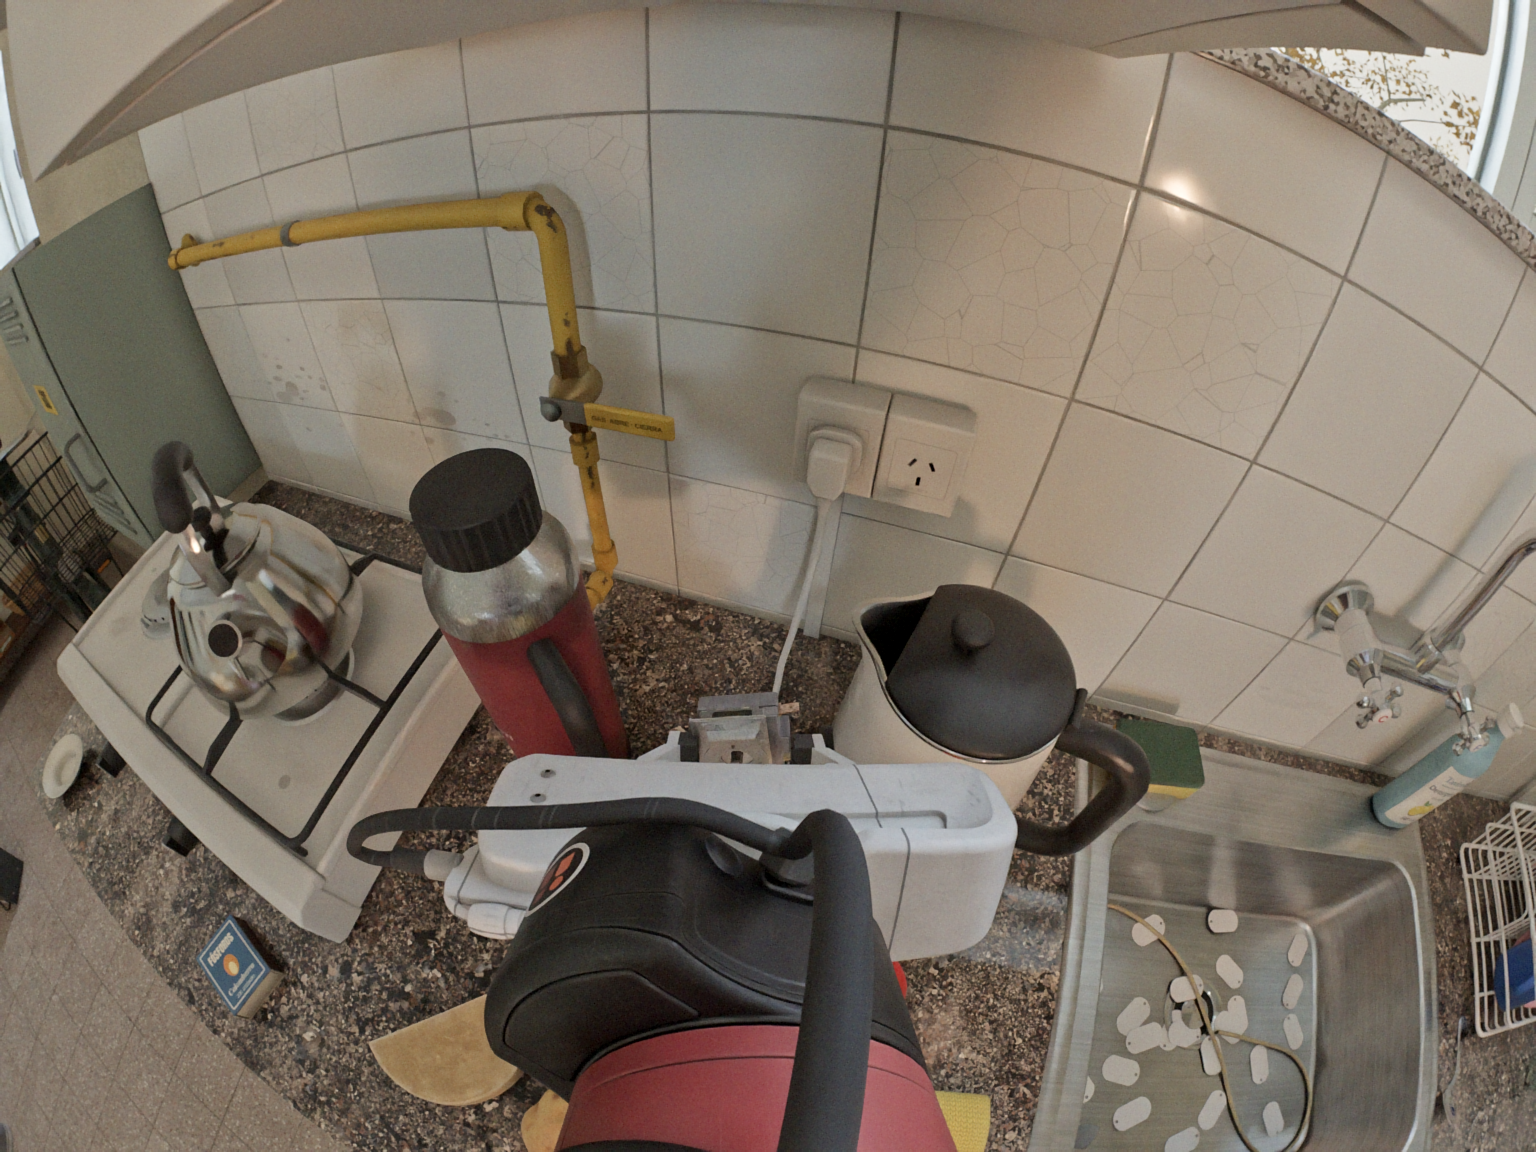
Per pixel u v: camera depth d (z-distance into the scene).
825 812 0.082
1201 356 0.311
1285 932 0.516
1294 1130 0.339
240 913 0.367
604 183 0.353
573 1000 0.096
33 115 0.066
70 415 0.423
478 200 0.339
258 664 0.336
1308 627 0.413
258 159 0.373
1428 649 0.309
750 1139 0.071
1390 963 0.360
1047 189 0.279
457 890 0.171
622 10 0.259
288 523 0.388
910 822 0.209
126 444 0.510
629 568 0.648
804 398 0.393
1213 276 0.273
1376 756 0.480
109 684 0.415
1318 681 0.447
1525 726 0.344
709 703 0.294
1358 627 0.344
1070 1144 0.292
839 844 0.064
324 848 0.356
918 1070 0.099
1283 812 0.463
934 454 0.392
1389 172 0.171
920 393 0.405
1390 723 0.441
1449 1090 0.200
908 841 0.178
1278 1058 0.410
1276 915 0.532
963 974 0.394
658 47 0.276
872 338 0.387
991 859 0.180
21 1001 0.590
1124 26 0.122
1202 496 0.378
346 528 0.691
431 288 0.452
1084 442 0.387
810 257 0.358
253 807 0.366
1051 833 0.396
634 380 0.470
